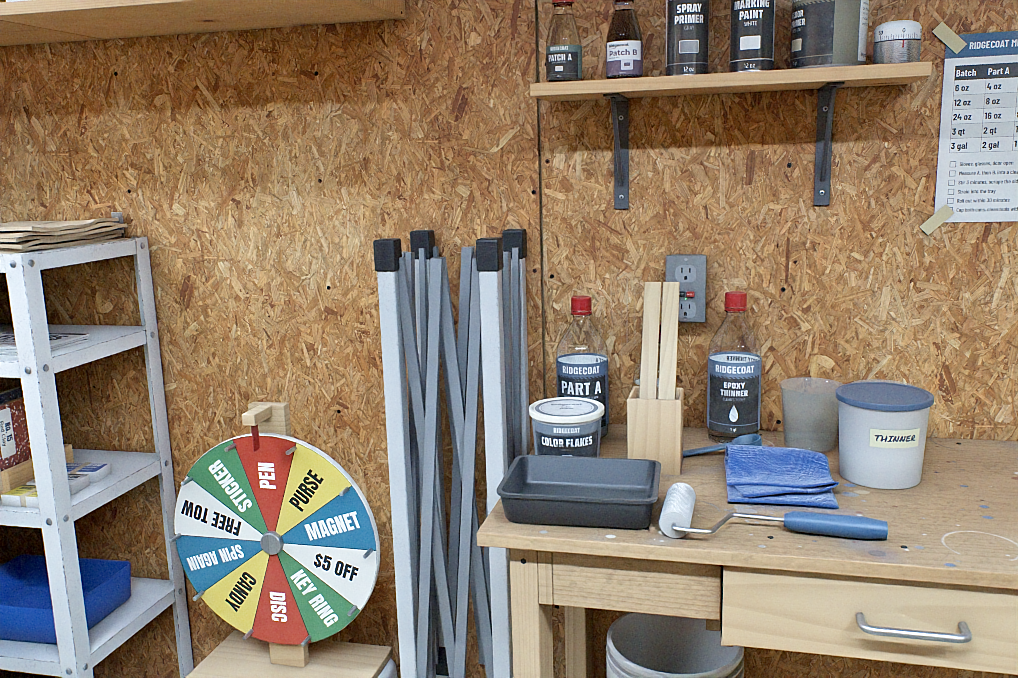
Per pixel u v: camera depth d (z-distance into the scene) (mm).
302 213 1654
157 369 1769
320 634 1606
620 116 1475
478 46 1515
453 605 1692
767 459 1290
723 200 1468
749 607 1085
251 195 1671
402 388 1448
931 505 1184
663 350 1389
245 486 1583
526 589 1172
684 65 1330
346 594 1576
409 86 1557
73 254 1541
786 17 1391
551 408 1365
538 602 1174
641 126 1476
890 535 1096
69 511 1541
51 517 1517
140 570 1907
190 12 1416
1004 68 1332
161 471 1789
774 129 1428
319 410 1727
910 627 1043
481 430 1653
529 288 1577
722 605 1201
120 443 1855
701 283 1456
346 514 1544
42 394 1475
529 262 1567
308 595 1596
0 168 1792
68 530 1540
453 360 1426
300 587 1597
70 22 1482
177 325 1766
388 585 1767
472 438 1431
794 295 1471
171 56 1655
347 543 1555
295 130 1625
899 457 1229
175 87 1665
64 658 1572
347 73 1580
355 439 1720
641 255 1518
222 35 1622
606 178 1507
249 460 1570
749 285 1485
